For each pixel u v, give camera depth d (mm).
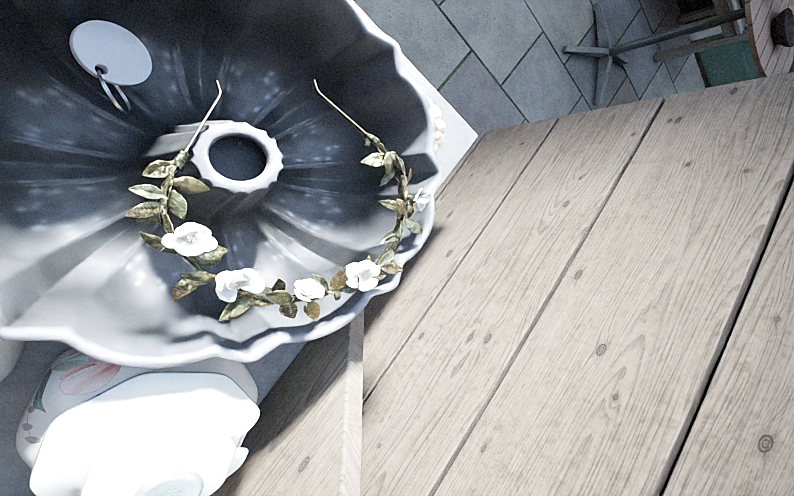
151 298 244
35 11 181
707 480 201
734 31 2028
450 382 342
